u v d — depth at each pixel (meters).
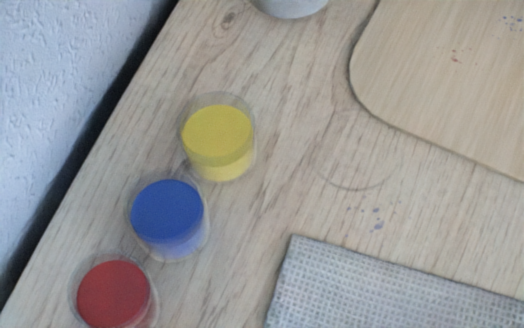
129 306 0.412
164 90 0.500
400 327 0.418
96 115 0.514
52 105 0.450
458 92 0.483
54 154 0.475
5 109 0.401
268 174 0.469
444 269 0.436
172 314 0.432
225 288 0.438
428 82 0.488
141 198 0.441
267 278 0.439
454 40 0.502
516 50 0.496
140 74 0.507
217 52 0.511
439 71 0.491
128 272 0.421
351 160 0.471
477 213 0.451
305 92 0.494
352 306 0.425
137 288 0.417
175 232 0.431
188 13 0.528
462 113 0.476
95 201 0.466
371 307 0.424
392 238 0.447
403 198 0.458
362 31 0.514
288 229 0.452
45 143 0.458
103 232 0.457
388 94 0.485
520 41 0.500
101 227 0.458
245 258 0.445
